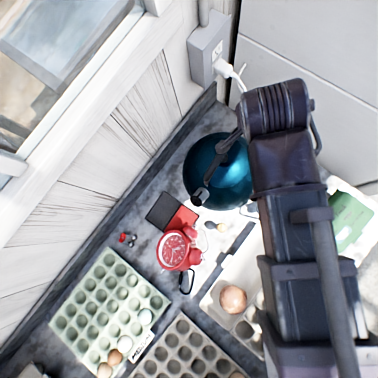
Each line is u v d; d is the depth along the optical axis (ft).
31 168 1.067
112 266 2.257
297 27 1.435
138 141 1.768
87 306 2.276
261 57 1.842
